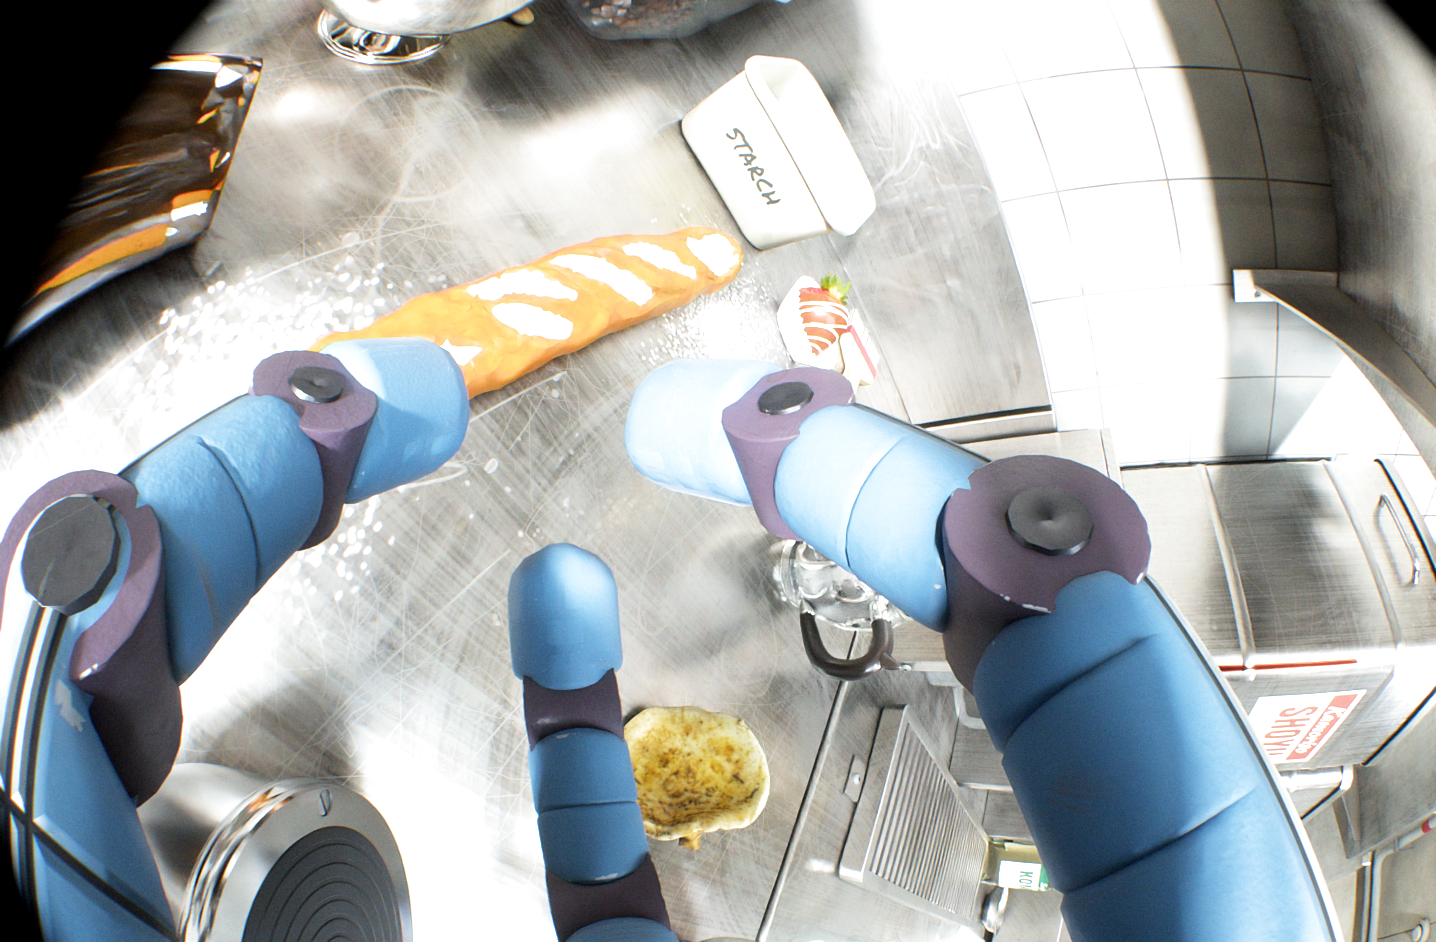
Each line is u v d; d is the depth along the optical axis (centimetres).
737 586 26.5
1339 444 32.7
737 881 25.1
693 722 20.5
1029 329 38.7
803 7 20.5
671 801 18.7
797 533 5.8
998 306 38.1
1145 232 29.2
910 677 47.8
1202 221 25.7
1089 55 18.8
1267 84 12.1
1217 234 25.8
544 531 17.1
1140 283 33.0
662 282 18.3
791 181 23.2
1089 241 32.2
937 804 48.5
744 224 26.5
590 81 16.0
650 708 20.4
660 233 21.5
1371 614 22.1
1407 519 22.4
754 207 25.2
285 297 8.0
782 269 31.3
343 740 10.4
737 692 26.1
